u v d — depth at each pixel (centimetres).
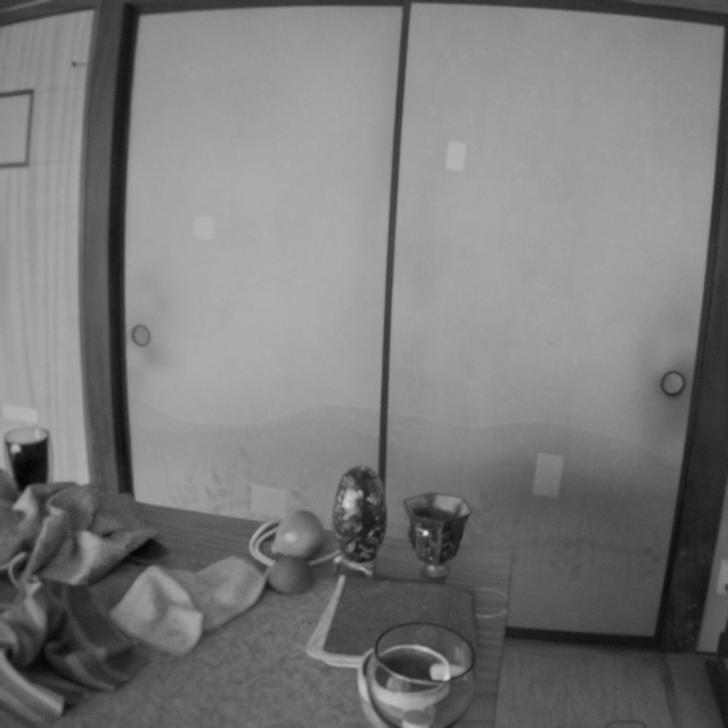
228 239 186.0
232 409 194.5
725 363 177.8
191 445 197.4
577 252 177.5
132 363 194.2
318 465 195.7
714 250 175.1
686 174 172.4
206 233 186.0
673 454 185.2
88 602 77.4
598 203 175.1
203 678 67.9
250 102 179.0
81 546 88.8
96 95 175.1
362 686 61.2
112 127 176.7
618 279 178.1
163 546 92.0
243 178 182.8
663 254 176.3
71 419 194.3
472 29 169.2
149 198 185.3
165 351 192.8
